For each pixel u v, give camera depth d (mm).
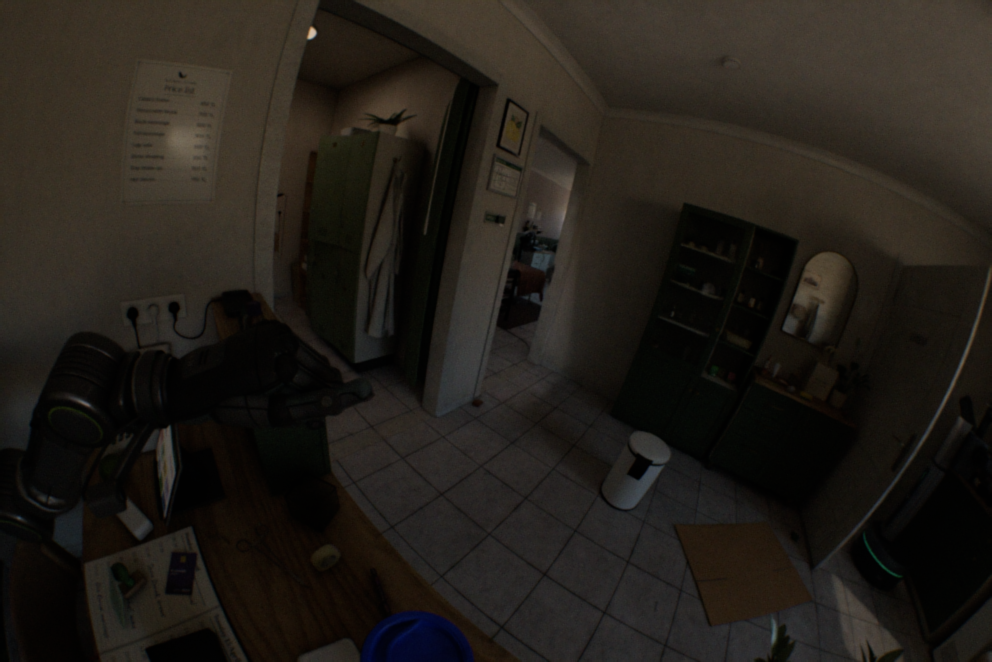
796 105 1057
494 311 2144
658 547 1256
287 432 508
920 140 512
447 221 1728
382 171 1848
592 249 2703
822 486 1305
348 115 2748
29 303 271
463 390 2232
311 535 464
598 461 1910
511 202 1856
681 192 2124
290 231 3180
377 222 1982
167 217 584
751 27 731
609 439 2166
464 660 202
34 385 296
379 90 2358
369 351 2342
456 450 1791
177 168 555
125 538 253
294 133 2721
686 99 1653
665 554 1211
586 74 1814
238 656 201
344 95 2789
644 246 2404
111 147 374
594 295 2759
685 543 1266
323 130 2966
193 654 157
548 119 1794
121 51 270
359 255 1983
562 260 2826
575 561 1172
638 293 2499
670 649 719
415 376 2030
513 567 1114
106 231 441
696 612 869
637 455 1418
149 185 505
